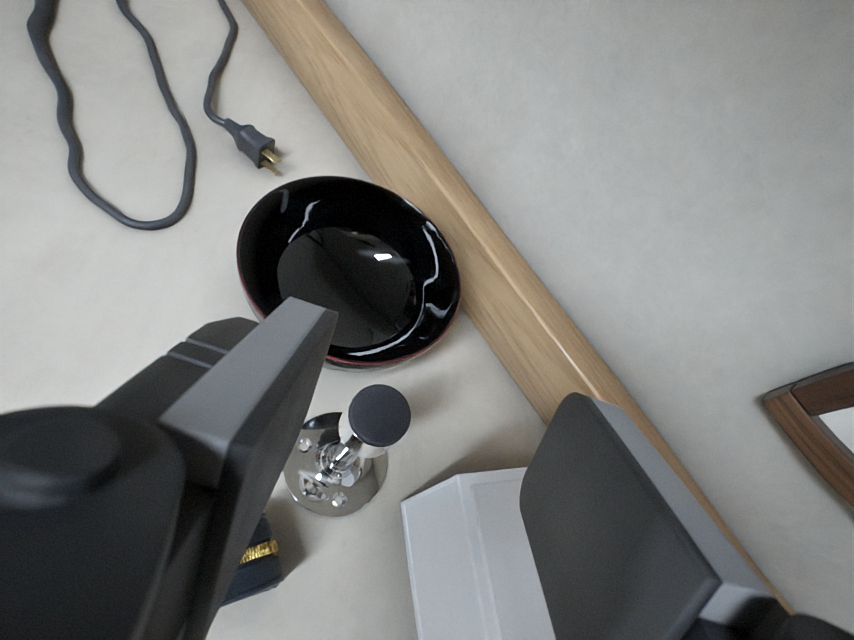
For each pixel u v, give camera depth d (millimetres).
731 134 240
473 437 366
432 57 373
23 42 381
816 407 245
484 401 385
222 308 340
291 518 294
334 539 298
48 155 343
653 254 299
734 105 233
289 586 277
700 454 328
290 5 438
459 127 380
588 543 54
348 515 307
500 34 319
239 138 394
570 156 316
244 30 486
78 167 344
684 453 338
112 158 361
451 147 395
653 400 341
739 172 244
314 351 51
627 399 349
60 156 346
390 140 405
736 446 305
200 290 340
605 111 286
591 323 356
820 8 205
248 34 485
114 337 303
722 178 251
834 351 242
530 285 367
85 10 419
